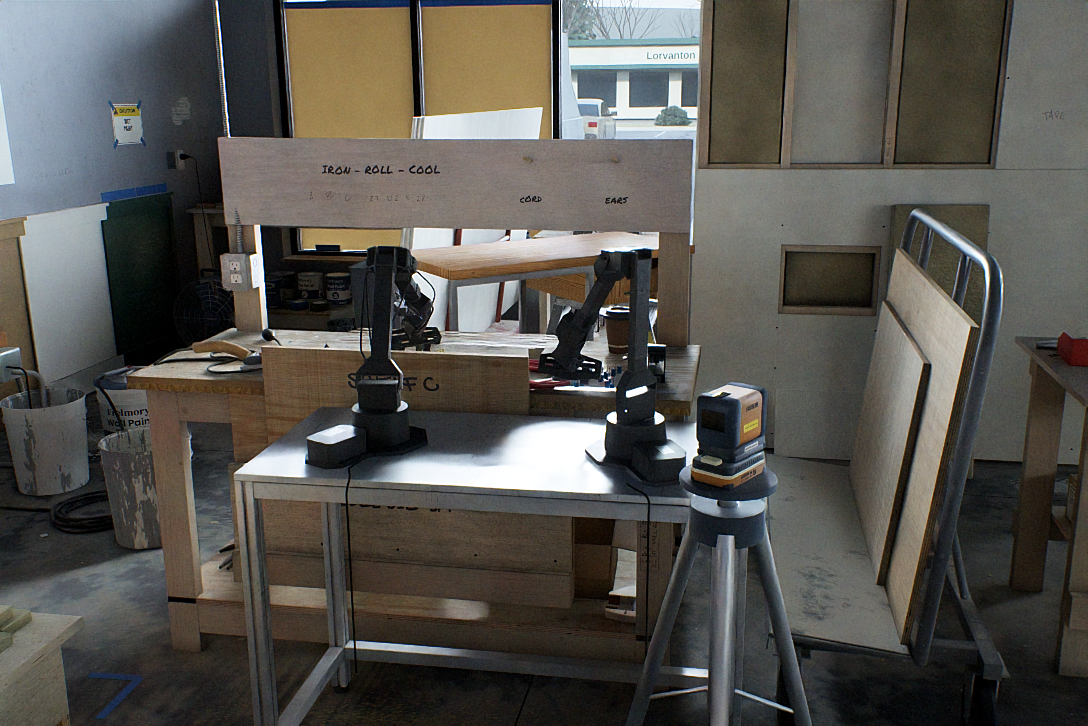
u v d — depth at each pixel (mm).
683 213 2952
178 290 6387
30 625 1655
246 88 6828
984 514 3929
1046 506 3259
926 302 2706
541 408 2605
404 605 2898
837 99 4316
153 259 6127
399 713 2694
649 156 2930
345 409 2600
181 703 2751
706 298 4511
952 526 2277
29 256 5061
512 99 6709
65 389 4356
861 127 4327
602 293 2247
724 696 1561
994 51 4089
